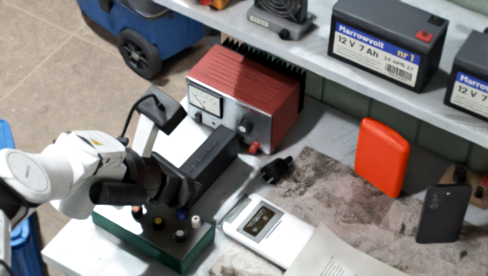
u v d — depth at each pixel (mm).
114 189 1371
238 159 1739
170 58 3041
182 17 2868
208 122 1772
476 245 1625
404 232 1640
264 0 1453
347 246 1615
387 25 1333
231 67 1729
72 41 3082
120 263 1593
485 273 1590
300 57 1426
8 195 1105
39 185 1150
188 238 1572
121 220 1593
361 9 1353
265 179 1703
